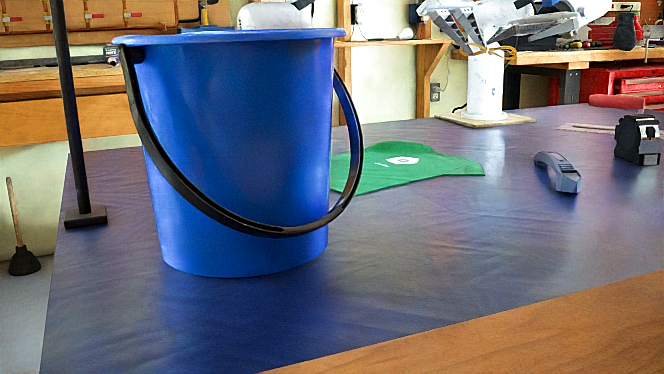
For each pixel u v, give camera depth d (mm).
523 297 588
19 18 2320
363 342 515
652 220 795
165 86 597
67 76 800
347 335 528
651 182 977
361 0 2997
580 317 425
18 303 2228
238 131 601
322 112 660
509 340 398
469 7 1094
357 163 747
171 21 2653
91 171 1163
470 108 1596
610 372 357
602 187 957
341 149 1296
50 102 2015
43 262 2623
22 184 2600
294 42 599
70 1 2475
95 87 2078
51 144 2606
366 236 770
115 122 2115
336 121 3111
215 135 601
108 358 499
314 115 646
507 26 1143
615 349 382
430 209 871
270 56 587
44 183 2635
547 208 860
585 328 409
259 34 564
